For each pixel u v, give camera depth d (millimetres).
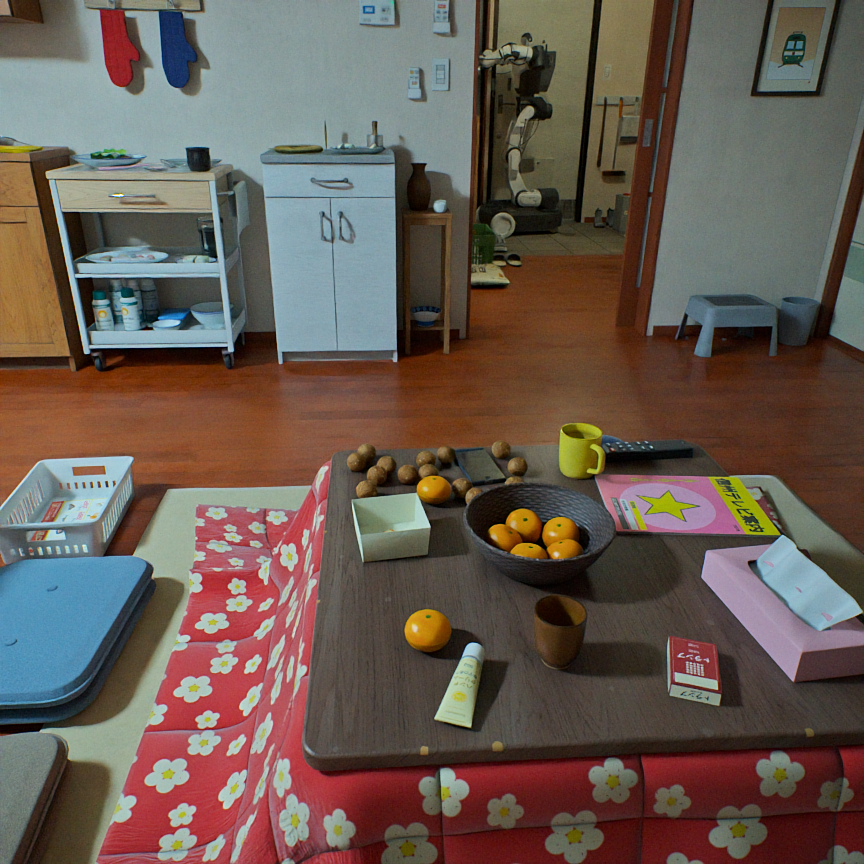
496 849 870
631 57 6331
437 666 973
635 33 6258
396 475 1460
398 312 3498
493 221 6033
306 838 866
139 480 2242
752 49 3142
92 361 3228
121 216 3231
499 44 6280
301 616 1255
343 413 2724
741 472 2317
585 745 863
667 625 1052
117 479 2139
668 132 3277
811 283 3591
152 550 1879
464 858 867
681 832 888
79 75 2999
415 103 3128
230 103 3078
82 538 1826
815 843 903
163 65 2953
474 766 862
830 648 940
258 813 918
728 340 3570
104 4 2889
